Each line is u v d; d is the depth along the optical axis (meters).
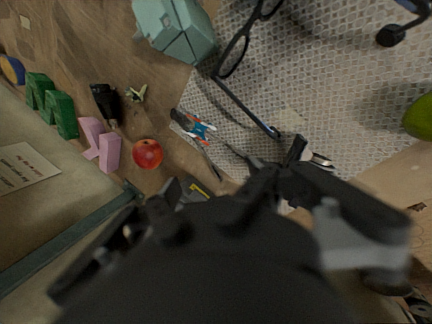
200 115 0.269
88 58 0.323
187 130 0.279
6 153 0.415
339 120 0.191
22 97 0.528
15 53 0.431
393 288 0.657
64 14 0.300
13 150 0.429
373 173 0.200
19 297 0.271
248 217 0.056
